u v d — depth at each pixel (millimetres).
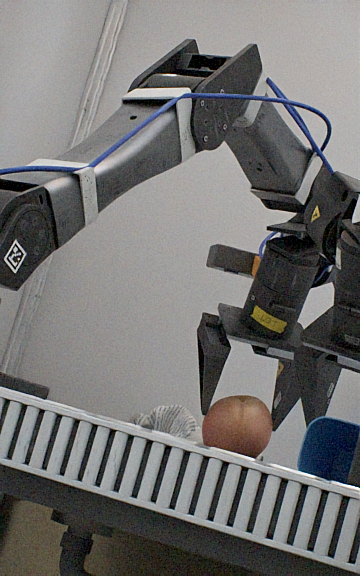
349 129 1775
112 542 2414
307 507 744
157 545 2387
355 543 735
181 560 2367
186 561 2364
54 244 1011
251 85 1206
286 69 1822
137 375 1790
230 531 754
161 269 1814
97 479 789
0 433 815
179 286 1800
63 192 1006
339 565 731
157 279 1812
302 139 1793
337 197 1186
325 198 1199
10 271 959
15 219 954
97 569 2412
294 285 1384
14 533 2477
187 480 769
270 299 1392
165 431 1634
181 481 773
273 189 1348
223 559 793
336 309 1155
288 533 746
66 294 1849
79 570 2137
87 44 1867
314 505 743
